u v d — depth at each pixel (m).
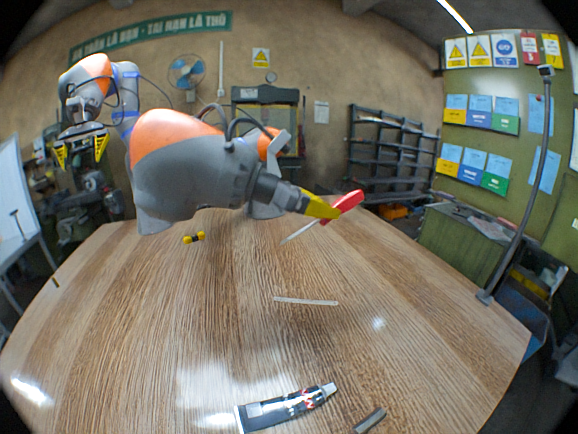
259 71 1.703
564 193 0.171
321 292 0.494
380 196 2.783
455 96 0.531
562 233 0.187
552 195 0.241
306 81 1.915
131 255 0.601
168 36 1.134
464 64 0.414
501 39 0.198
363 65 1.991
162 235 0.759
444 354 0.277
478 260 0.597
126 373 0.222
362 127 2.430
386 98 2.328
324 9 1.456
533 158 0.292
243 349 0.336
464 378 0.209
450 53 0.446
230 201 0.237
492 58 0.286
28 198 0.647
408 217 2.861
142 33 0.978
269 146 0.240
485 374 0.193
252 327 0.389
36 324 0.183
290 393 0.243
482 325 0.308
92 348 0.235
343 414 0.212
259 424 0.194
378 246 0.700
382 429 0.174
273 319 0.413
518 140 0.333
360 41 1.799
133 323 0.341
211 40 1.346
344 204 0.299
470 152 0.554
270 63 1.691
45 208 0.766
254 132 0.792
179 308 0.415
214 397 0.233
